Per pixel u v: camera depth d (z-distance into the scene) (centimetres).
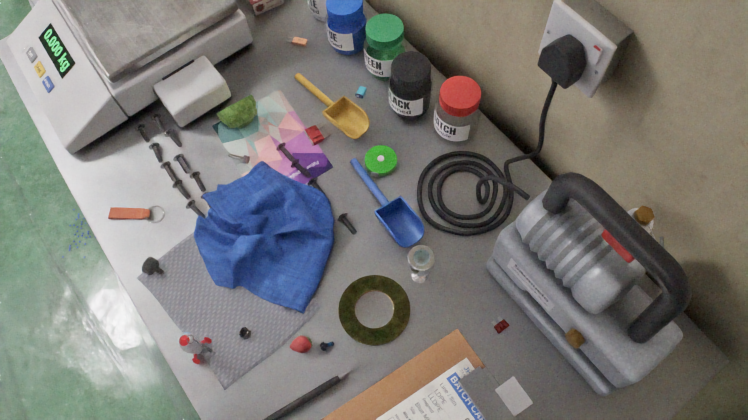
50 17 96.4
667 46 55.7
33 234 184.8
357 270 81.2
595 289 58.8
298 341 74.9
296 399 73.4
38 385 163.5
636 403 71.6
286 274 81.1
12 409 160.7
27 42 97.5
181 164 89.0
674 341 62.2
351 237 83.4
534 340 75.8
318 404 73.7
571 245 60.3
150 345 167.3
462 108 80.4
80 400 161.2
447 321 77.5
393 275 80.7
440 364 74.8
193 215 86.2
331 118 88.4
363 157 88.9
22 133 202.5
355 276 80.9
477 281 79.7
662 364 73.5
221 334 78.2
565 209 61.6
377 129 91.0
